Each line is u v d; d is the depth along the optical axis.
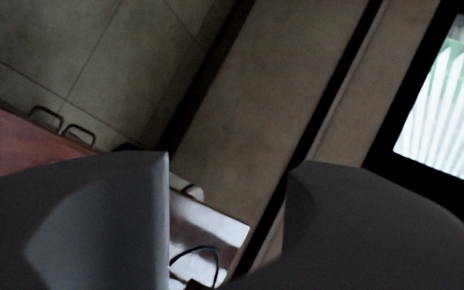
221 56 2.701
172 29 2.356
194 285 1.346
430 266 0.059
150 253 0.105
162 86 2.471
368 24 2.507
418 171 2.242
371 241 0.064
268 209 2.391
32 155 0.643
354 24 2.541
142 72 2.285
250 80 2.622
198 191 2.260
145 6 2.122
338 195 0.083
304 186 0.087
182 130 2.644
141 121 2.432
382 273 0.057
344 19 2.565
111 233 0.090
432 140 4.132
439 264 0.059
